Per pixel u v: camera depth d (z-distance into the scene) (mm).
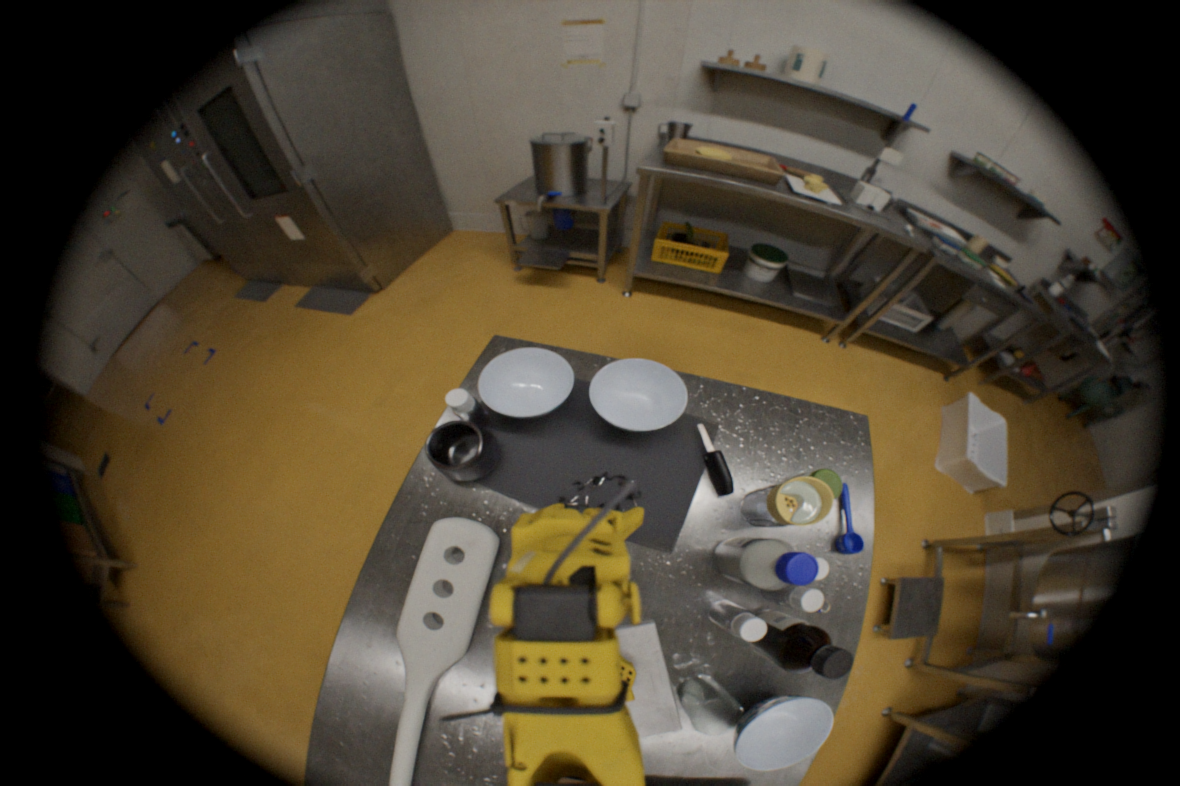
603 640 102
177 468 1050
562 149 1180
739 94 996
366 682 218
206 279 2125
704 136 1277
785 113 1018
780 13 513
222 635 633
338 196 1197
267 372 1453
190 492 995
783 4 460
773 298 1577
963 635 732
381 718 190
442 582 307
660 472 391
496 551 321
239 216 1184
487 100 1240
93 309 1104
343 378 1449
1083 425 1422
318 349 1555
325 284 1802
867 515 359
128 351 1544
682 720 219
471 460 323
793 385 1520
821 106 912
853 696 675
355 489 1143
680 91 1060
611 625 109
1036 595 395
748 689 239
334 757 129
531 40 865
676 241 1682
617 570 142
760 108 1036
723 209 1689
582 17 723
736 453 412
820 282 1711
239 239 1410
